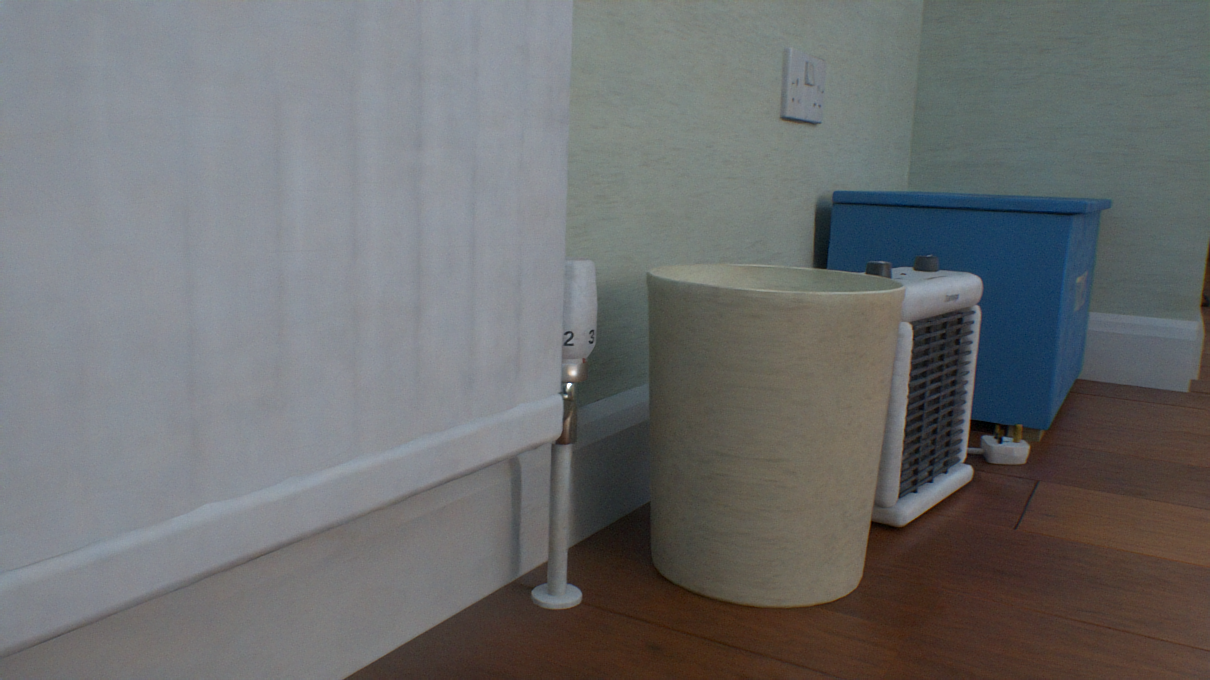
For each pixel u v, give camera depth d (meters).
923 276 1.006
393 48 0.515
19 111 0.354
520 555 0.806
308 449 0.496
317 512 0.502
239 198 0.441
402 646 0.684
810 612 0.763
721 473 0.755
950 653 0.705
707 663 0.677
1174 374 1.674
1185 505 1.061
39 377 0.371
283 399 0.479
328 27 0.475
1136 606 0.797
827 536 0.764
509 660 0.671
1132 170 1.680
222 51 0.425
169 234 0.412
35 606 0.377
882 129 1.671
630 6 0.888
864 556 0.821
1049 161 1.742
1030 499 1.062
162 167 0.406
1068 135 1.722
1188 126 1.632
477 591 0.758
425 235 0.558
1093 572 0.864
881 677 0.667
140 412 0.410
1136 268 1.695
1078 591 0.822
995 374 1.309
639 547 0.882
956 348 1.029
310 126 0.472
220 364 0.444
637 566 0.839
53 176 0.367
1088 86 1.697
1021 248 1.273
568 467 0.749
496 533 0.772
